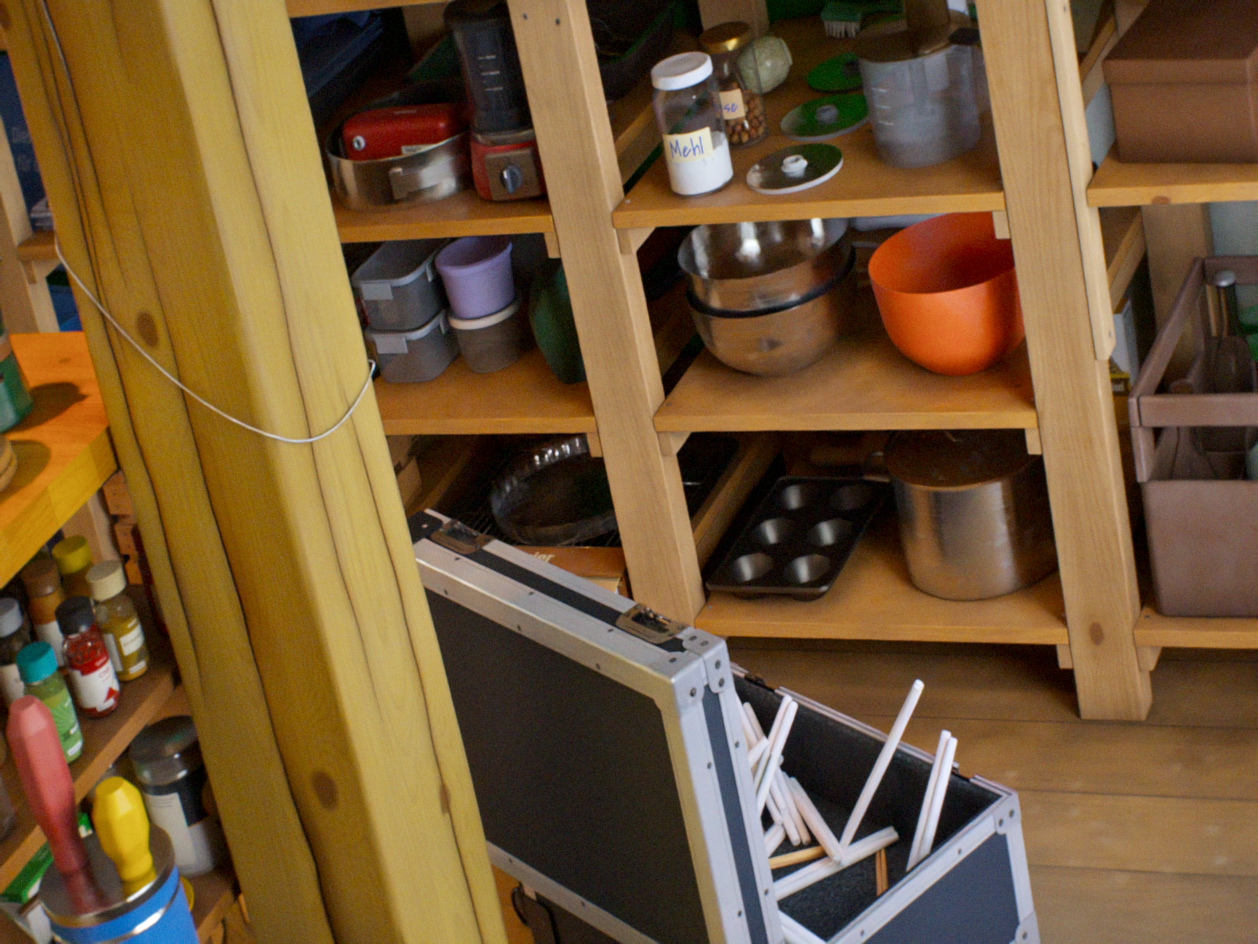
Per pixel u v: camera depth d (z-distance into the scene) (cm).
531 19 348.1
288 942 285.1
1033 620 355.2
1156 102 322.8
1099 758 348.4
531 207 363.2
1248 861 323.0
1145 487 341.4
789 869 330.4
